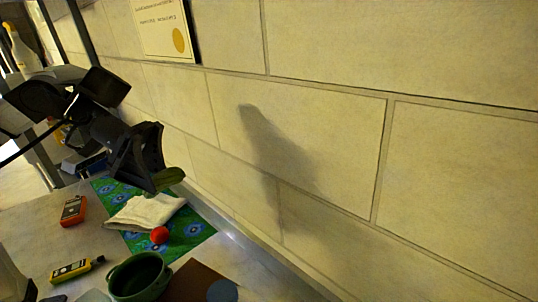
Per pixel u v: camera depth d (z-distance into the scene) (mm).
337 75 323
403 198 324
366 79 297
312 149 408
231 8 413
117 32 862
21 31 3389
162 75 726
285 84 394
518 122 214
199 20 490
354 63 300
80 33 1143
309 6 312
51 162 1208
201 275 682
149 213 892
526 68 197
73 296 657
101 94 441
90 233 865
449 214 289
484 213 261
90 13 1009
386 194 340
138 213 901
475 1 204
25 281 525
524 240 244
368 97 304
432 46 237
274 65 395
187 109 693
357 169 359
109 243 817
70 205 963
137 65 846
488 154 239
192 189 914
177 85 679
